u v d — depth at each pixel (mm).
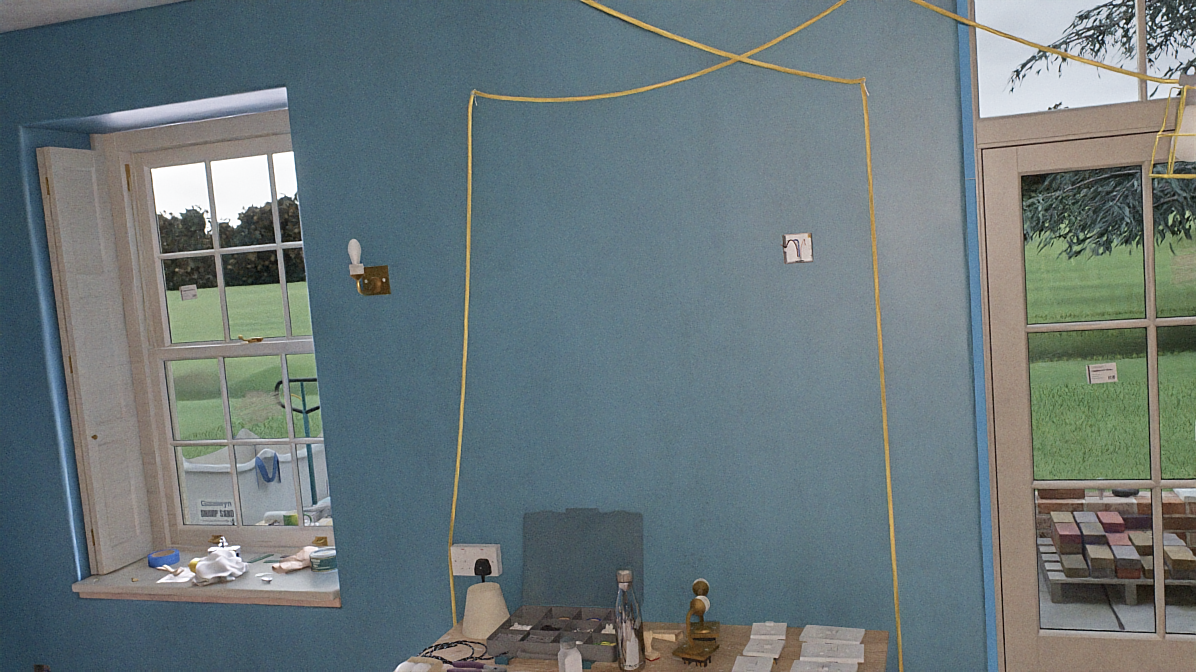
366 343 3111
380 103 3007
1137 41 2736
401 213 3026
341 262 3106
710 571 2861
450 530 3062
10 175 3455
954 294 2582
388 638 3206
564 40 2816
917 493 2665
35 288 3477
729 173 2720
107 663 3567
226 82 3158
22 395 3547
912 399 2642
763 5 2644
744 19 2663
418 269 3030
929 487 2654
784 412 2747
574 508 2964
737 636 2700
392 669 3215
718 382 2793
